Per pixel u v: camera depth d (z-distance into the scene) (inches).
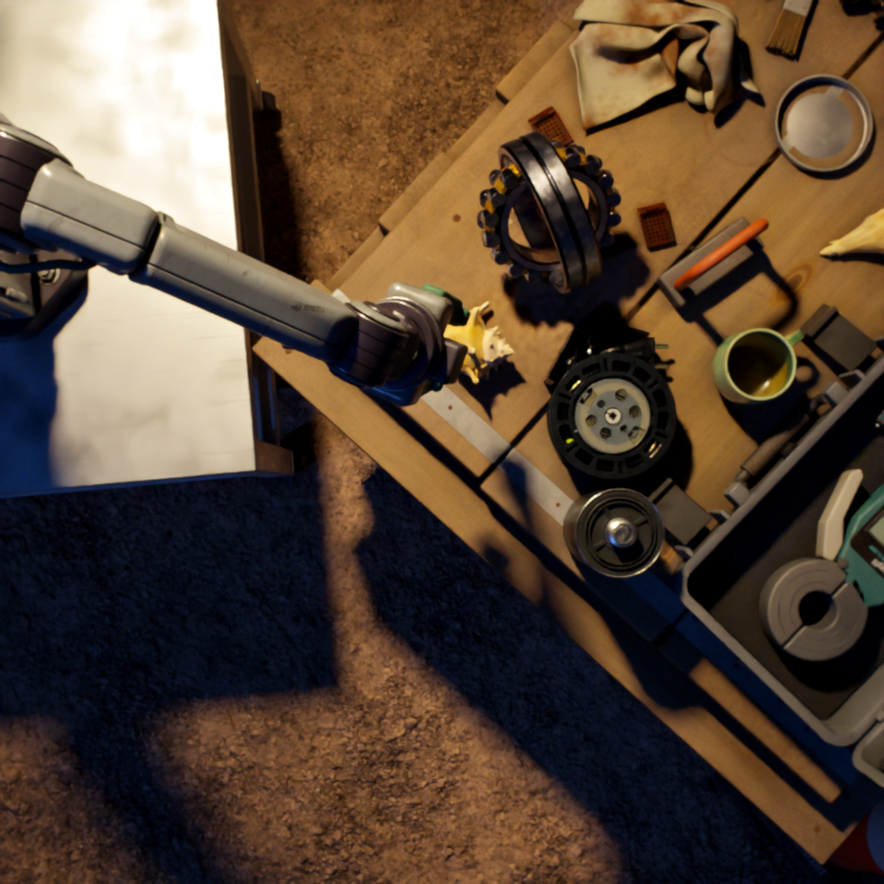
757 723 47.33
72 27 52.03
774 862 68.66
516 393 47.64
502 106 50.31
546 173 42.11
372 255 47.76
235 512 68.93
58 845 68.20
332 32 69.91
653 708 48.87
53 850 68.19
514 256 44.77
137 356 51.60
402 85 69.86
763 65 48.19
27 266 28.62
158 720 68.50
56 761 68.35
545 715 68.77
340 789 68.49
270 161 69.55
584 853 68.55
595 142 48.00
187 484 68.95
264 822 68.38
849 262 47.97
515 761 68.67
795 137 48.08
